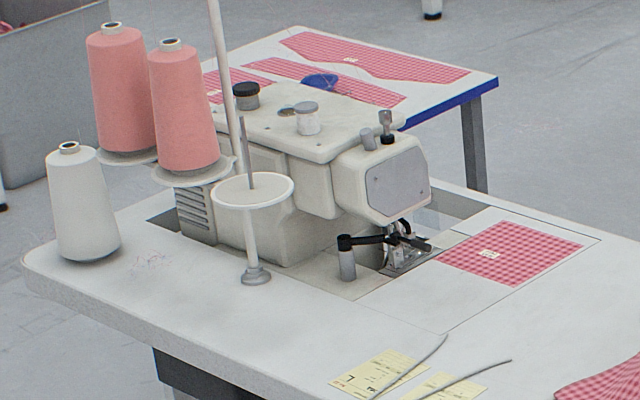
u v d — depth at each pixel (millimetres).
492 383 1967
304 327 2117
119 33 2079
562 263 2229
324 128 2180
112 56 2067
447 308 2137
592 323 2078
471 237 2308
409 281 2209
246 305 2180
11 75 4383
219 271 2271
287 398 2012
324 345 2073
